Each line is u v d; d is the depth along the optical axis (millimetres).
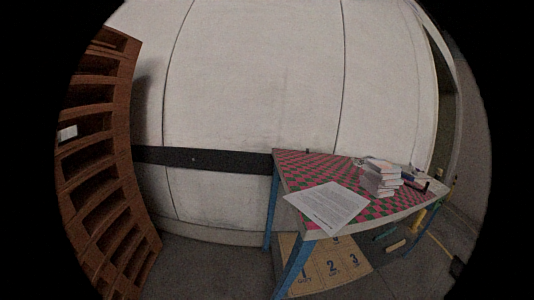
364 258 702
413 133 916
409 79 712
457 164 1396
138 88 555
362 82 727
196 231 950
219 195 896
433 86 726
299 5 487
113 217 324
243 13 494
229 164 803
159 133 703
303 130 810
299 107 761
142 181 791
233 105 719
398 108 811
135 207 542
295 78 700
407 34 482
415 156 1022
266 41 599
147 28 346
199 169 793
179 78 609
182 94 650
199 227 938
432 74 652
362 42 607
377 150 918
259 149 821
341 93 749
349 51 641
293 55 647
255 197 928
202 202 903
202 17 456
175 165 763
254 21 532
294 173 454
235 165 809
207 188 870
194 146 768
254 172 836
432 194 343
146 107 623
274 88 711
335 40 610
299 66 675
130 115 607
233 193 901
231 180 868
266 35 583
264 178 887
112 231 317
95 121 308
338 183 411
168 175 806
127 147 486
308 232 216
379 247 779
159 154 722
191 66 596
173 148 726
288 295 497
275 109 753
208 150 761
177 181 829
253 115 752
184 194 868
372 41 595
